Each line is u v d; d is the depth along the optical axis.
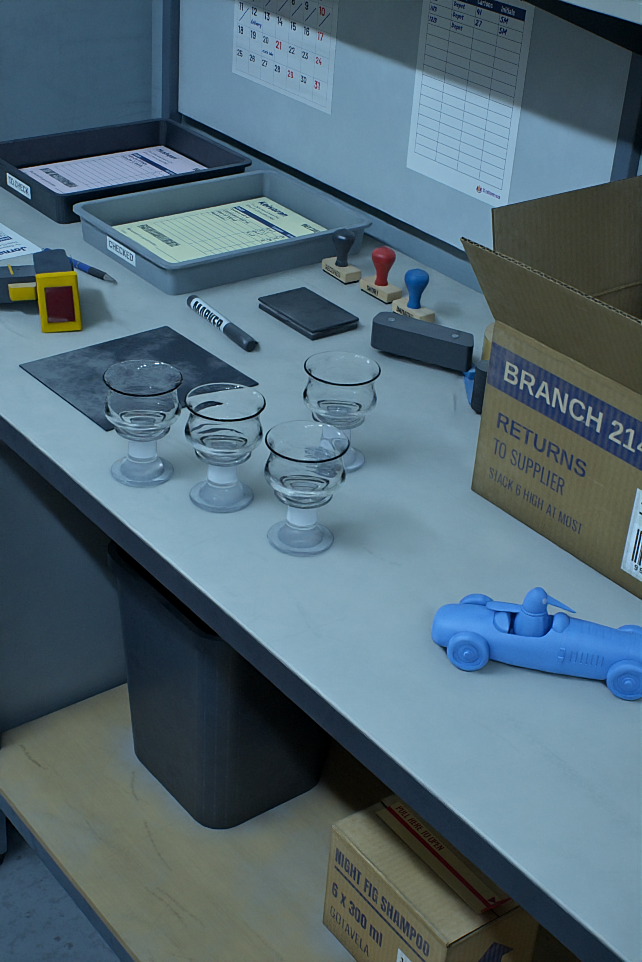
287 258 1.881
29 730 2.065
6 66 2.228
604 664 1.159
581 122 1.639
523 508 1.373
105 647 2.126
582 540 1.320
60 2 2.237
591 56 1.602
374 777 2.027
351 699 1.137
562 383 1.286
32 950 1.999
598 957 0.948
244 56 2.117
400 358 1.682
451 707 1.136
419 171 1.879
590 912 0.961
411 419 1.552
